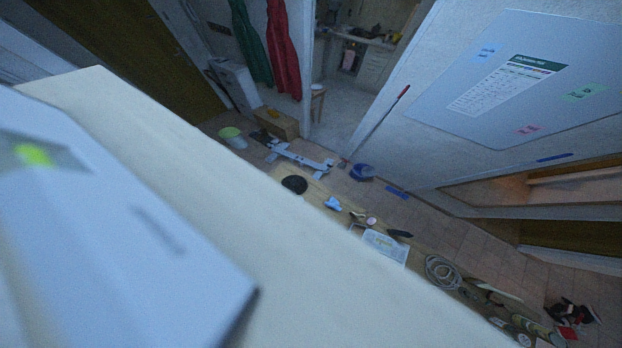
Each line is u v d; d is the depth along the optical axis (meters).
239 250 0.091
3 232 0.094
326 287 0.083
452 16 0.564
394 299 0.080
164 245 0.069
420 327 0.075
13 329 0.071
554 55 0.507
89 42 1.209
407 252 0.759
